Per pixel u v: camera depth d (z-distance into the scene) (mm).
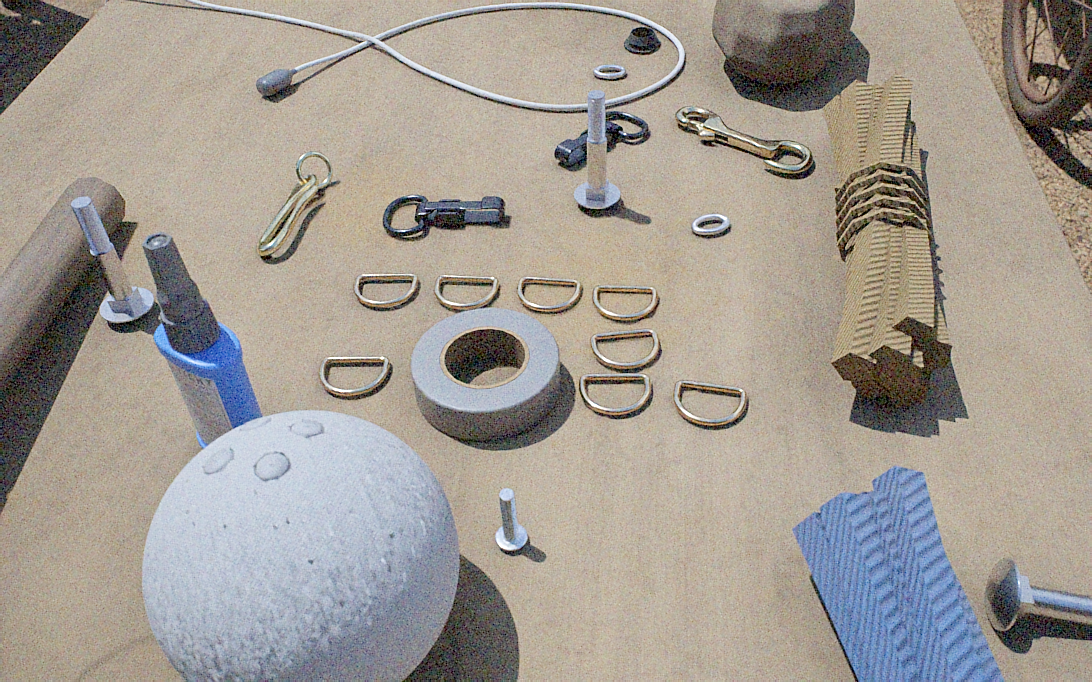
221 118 608
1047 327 453
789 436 410
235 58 664
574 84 626
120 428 423
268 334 464
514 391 406
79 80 647
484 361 447
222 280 494
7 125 608
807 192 535
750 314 465
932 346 398
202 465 298
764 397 426
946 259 491
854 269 435
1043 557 364
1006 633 342
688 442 409
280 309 477
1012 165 548
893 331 395
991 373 433
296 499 282
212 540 279
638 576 363
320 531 280
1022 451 401
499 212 524
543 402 413
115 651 346
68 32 2478
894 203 454
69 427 424
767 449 405
